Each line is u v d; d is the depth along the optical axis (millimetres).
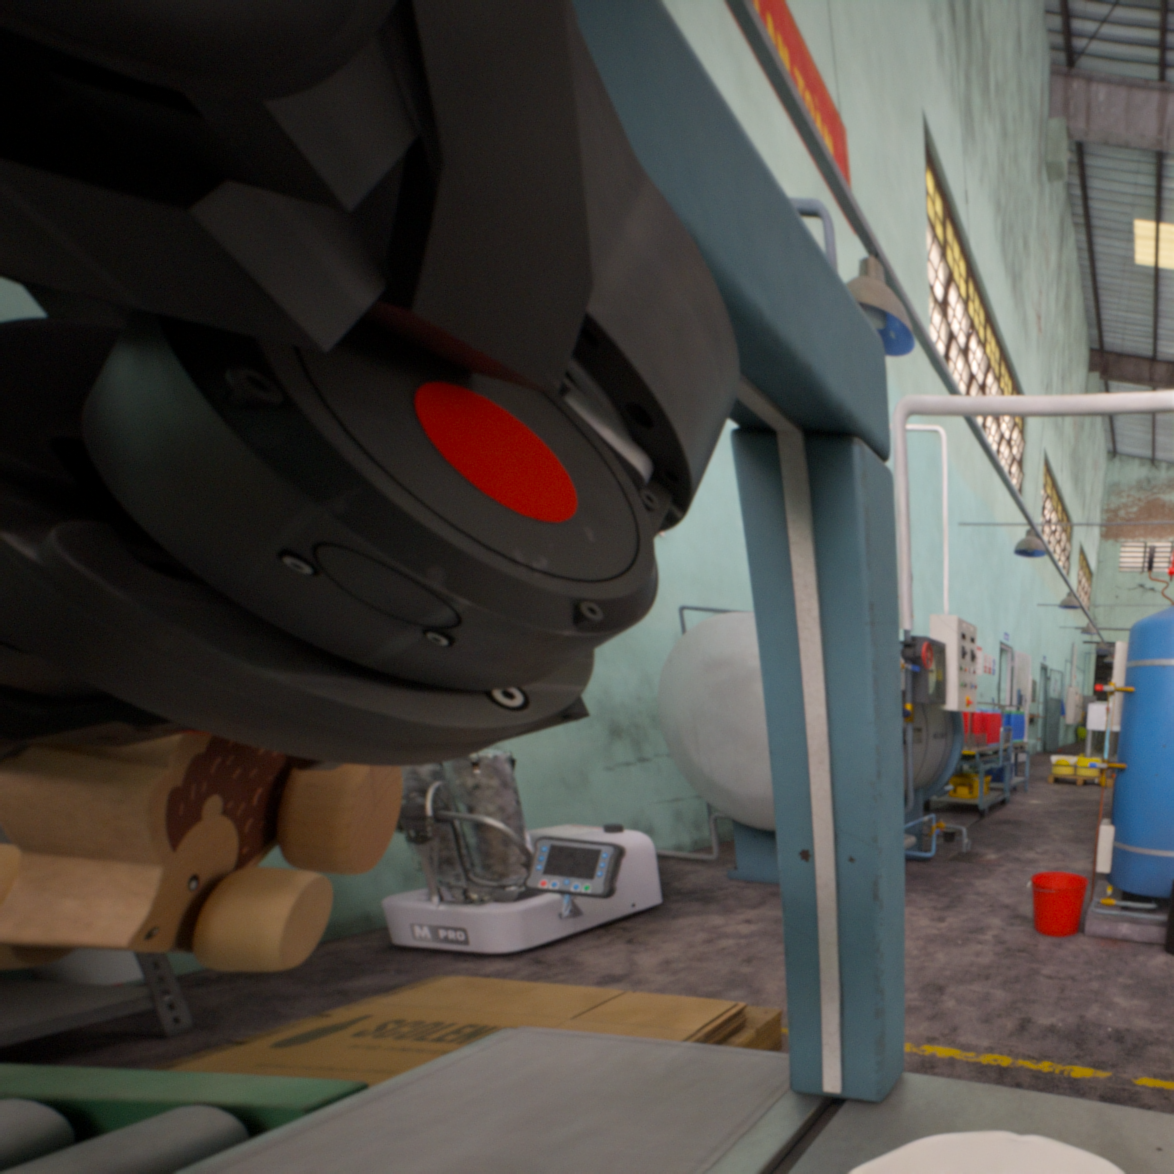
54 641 155
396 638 145
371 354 126
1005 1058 1817
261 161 97
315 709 158
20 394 140
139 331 121
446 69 108
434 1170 433
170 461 127
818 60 5025
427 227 111
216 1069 1388
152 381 122
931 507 7322
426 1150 450
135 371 123
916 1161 382
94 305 155
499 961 2330
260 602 143
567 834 2703
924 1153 385
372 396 125
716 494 4011
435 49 107
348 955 2353
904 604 2925
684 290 169
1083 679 23613
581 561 144
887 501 403
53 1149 519
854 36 5480
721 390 183
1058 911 2770
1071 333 14595
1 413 138
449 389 133
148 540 151
